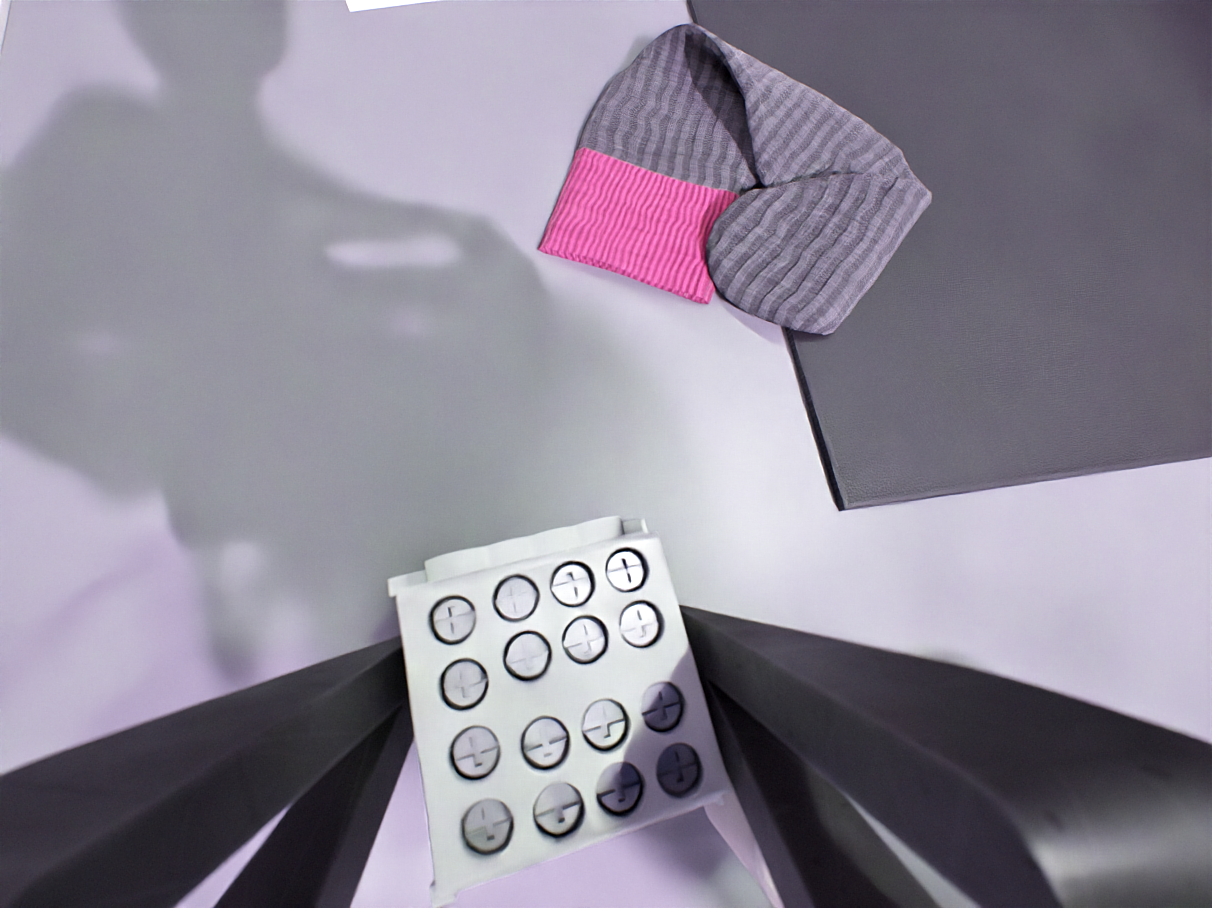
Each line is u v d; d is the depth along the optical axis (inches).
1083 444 6.82
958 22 9.34
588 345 6.59
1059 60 9.33
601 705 3.43
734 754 3.19
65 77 6.95
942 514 6.41
